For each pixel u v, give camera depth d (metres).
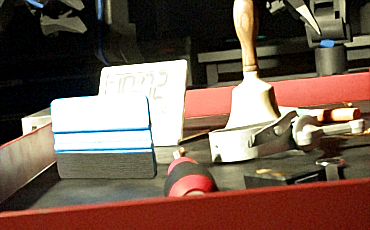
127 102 0.554
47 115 1.123
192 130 0.851
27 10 2.785
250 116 0.701
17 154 0.579
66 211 0.291
